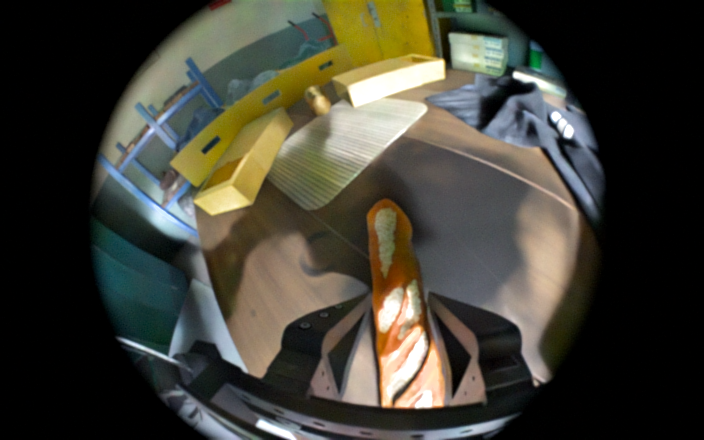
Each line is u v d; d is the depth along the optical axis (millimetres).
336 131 300
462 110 239
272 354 141
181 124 1249
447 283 133
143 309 679
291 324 72
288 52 1546
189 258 1584
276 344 146
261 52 1374
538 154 159
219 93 1355
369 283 154
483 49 669
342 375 79
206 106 1336
